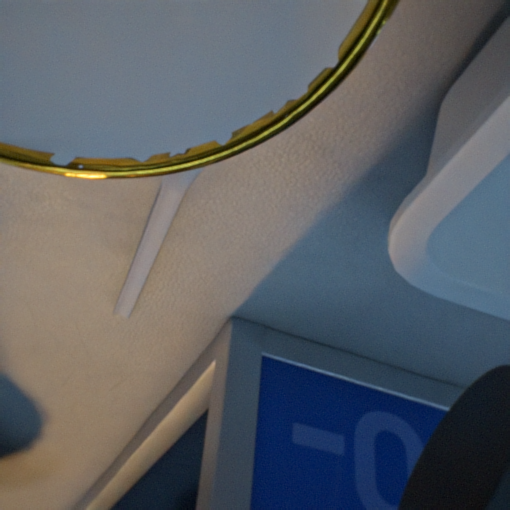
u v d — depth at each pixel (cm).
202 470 24.3
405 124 18.7
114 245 24.2
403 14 16.0
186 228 23.1
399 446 27.2
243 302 26.5
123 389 33.6
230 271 24.9
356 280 24.7
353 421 27.0
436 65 17.1
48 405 35.9
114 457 41.4
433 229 14.7
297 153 19.9
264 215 22.2
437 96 17.8
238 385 25.5
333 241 23.0
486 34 16.3
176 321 28.0
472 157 12.9
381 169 20.1
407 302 25.5
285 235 23.0
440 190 13.7
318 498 24.4
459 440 12.6
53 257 25.1
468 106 15.1
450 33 16.3
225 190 21.4
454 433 12.7
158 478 42.0
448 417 12.8
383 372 29.0
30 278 26.3
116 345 30.1
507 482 9.0
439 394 29.7
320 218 22.1
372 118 18.6
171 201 20.2
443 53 16.8
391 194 20.9
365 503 25.1
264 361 26.8
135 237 23.7
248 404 25.2
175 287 26.0
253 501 23.2
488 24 16.0
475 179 13.4
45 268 25.7
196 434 35.9
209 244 23.7
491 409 12.1
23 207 22.9
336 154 19.8
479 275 16.4
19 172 21.5
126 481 40.6
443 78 17.4
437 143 16.0
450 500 12.1
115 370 32.0
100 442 39.6
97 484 44.6
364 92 17.9
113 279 25.9
